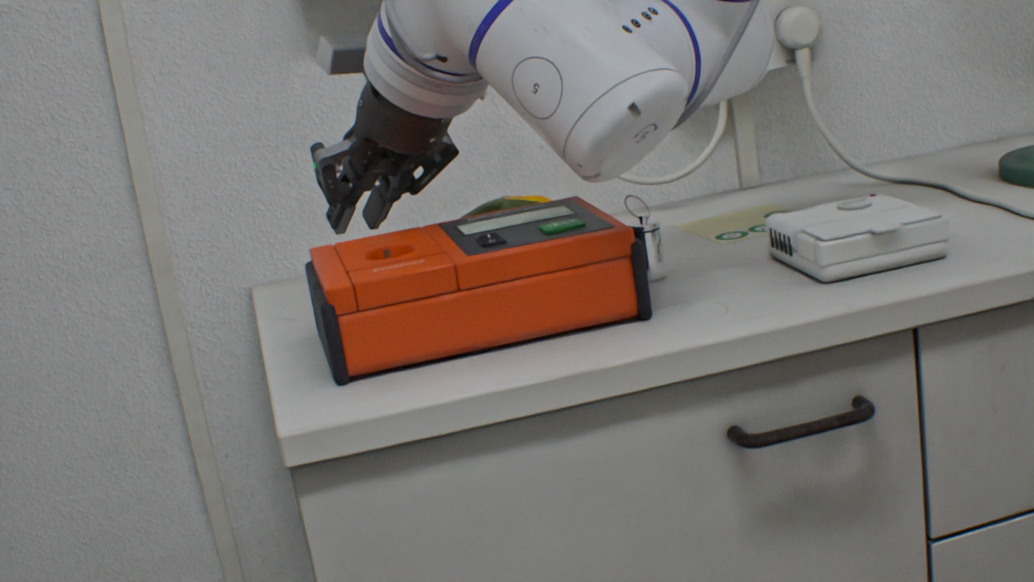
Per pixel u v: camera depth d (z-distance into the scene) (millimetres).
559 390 924
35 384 1286
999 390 1015
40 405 1291
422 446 920
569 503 954
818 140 1414
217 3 1249
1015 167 1244
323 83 1288
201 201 1286
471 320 978
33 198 1249
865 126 1423
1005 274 985
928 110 1435
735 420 969
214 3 1249
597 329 1007
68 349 1286
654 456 960
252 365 1331
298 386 981
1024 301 994
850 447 995
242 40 1262
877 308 965
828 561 1012
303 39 1275
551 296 988
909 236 1032
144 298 1293
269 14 1263
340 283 959
